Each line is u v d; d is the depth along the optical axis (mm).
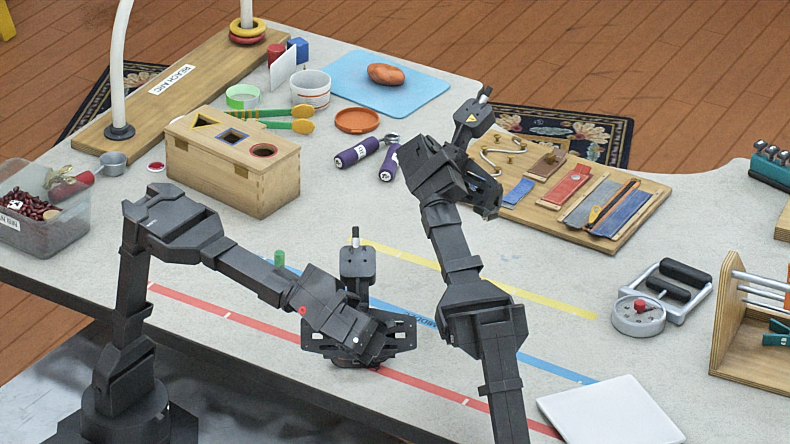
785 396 2717
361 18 5372
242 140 3141
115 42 3225
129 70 5075
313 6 5435
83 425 2744
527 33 5302
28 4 5430
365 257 2502
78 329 4094
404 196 3171
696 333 2848
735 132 4841
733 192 3191
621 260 3013
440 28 5324
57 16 5367
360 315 2398
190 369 2955
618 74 5101
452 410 2686
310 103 3401
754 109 4944
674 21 5373
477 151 3271
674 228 3094
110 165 3244
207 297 2917
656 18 5389
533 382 2742
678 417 2677
